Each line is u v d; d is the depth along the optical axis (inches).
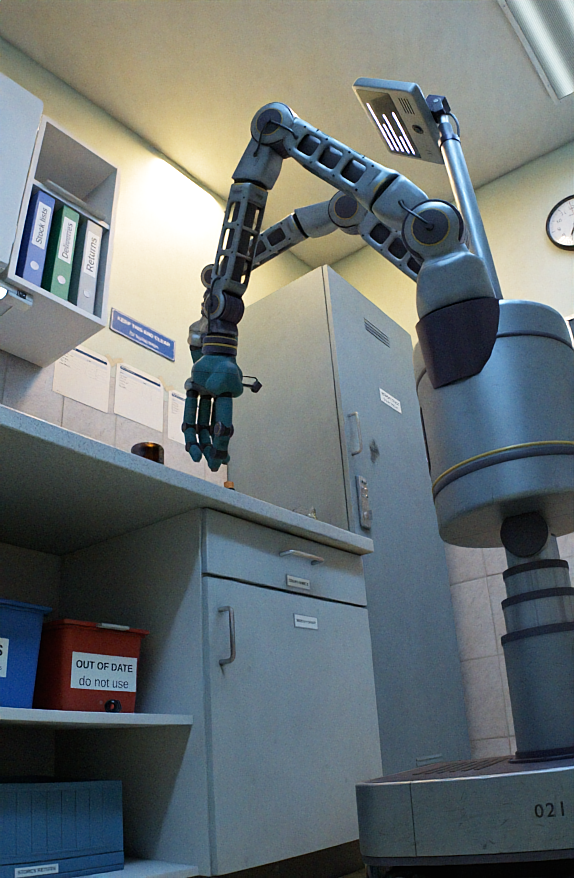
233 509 59.20
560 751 40.56
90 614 63.92
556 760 39.95
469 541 53.86
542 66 93.28
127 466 49.87
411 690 80.10
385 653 77.91
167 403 92.24
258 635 57.97
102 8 83.85
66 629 49.41
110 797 46.86
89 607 64.33
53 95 91.39
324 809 57.32
